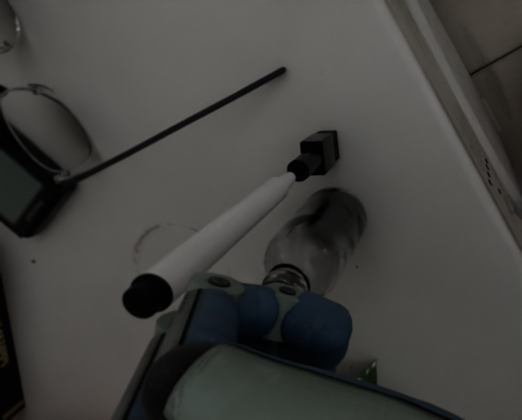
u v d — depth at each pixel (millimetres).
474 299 288
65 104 276
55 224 305
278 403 60
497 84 1088
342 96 255
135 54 261
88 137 280
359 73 250
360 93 254
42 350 344
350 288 295
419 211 273
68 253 312
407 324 299
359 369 316
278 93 259
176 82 264
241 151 273
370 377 303
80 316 329
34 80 273
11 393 350
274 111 263
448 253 279
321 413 60
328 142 243
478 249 276
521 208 543
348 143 264
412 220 275
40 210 286
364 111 257
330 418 59
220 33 252
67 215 302
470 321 293
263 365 65
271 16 246
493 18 1043
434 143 258
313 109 260
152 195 290
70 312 329
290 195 279
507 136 1127
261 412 59
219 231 139
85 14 257
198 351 69
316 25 245
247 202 161
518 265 277
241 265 299
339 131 262
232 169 278
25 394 362
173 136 275
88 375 347
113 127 278
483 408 314
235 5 246
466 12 1046
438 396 316
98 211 298
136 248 304
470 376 307
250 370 64
